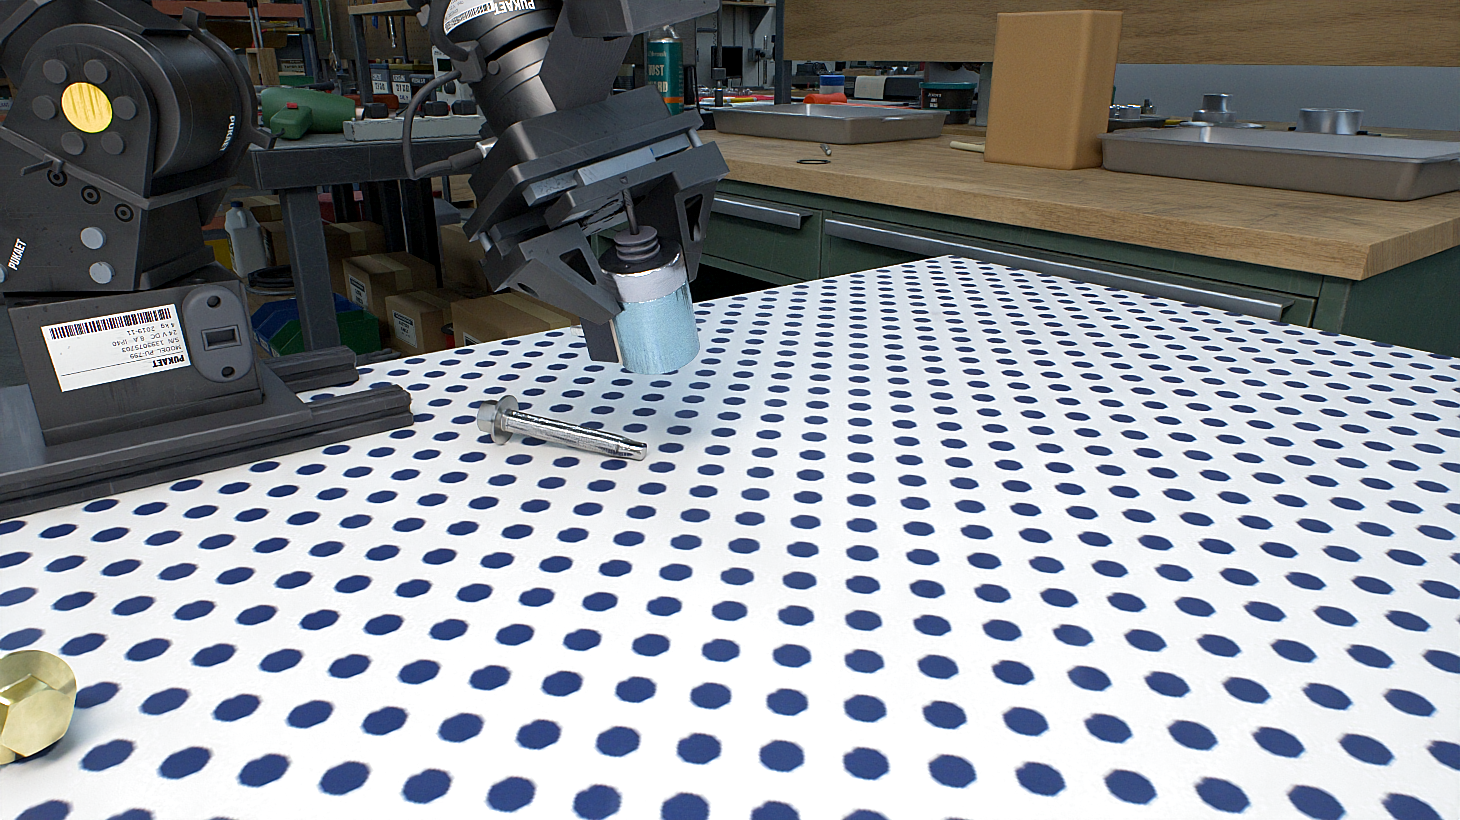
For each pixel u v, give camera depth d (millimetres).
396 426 525
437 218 3894
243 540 406
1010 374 617
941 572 382
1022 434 520
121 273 429
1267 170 1039
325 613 354
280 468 477
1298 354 659
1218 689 312
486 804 264
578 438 489
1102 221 914
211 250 495
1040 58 1199
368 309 2819
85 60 396
